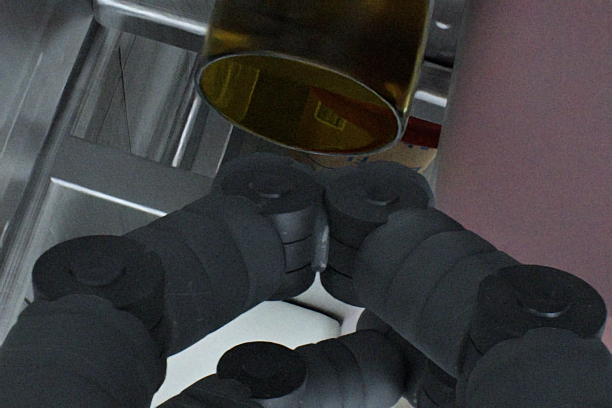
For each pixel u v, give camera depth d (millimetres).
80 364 92
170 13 414
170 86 1022
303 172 139
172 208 428
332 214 130
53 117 442
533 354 95
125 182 432
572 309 103
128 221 454
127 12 417
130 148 853
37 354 93
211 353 497
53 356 93
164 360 114
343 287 132
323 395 147
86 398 88
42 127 402
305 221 129
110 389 92
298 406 145
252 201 129
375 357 152
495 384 95
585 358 94
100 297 104
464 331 108
